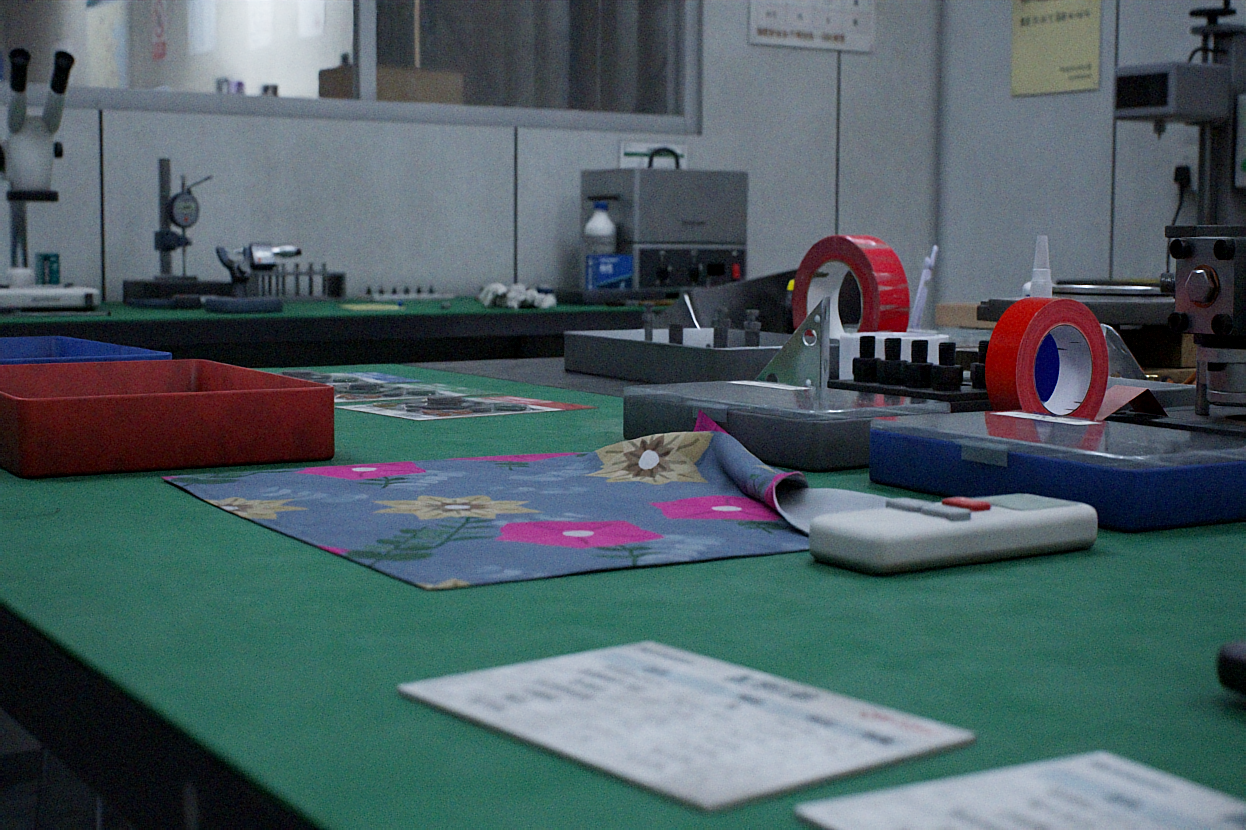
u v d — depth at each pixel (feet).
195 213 11.535
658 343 5.687
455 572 2.508
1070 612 2.290
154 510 3.073
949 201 15.961
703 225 13.325
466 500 3.159
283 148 12.682
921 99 15.901
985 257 15.607
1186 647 2.099
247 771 1.602
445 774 1.587
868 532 2.522
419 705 1.818
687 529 2.865
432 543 2.740
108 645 2.071
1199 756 1.658
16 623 2.279
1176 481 2.939
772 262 15.115
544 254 13.901
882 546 2.508
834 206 15.441
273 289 12.710
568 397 5.247
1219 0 13.442
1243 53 12.813
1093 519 2.735
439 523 2.907
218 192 12.444
